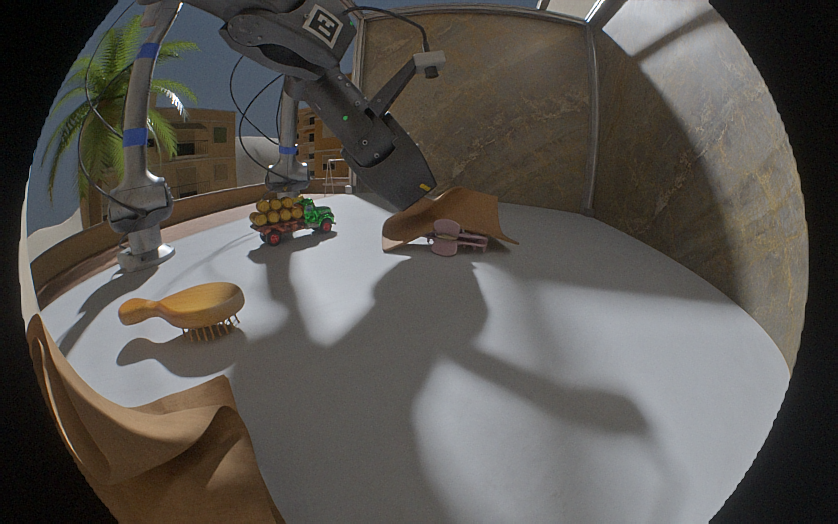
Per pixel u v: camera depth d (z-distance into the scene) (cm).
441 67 24.3
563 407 10.7
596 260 34.4
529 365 14.1
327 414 10.5
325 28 15.5
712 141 20.9
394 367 14.2
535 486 6.8
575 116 78.9
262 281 23.8
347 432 9.7
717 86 13.0
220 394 9.9
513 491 6.8
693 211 30.8
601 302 21.5
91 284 16.4
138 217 22.2
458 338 17.0
